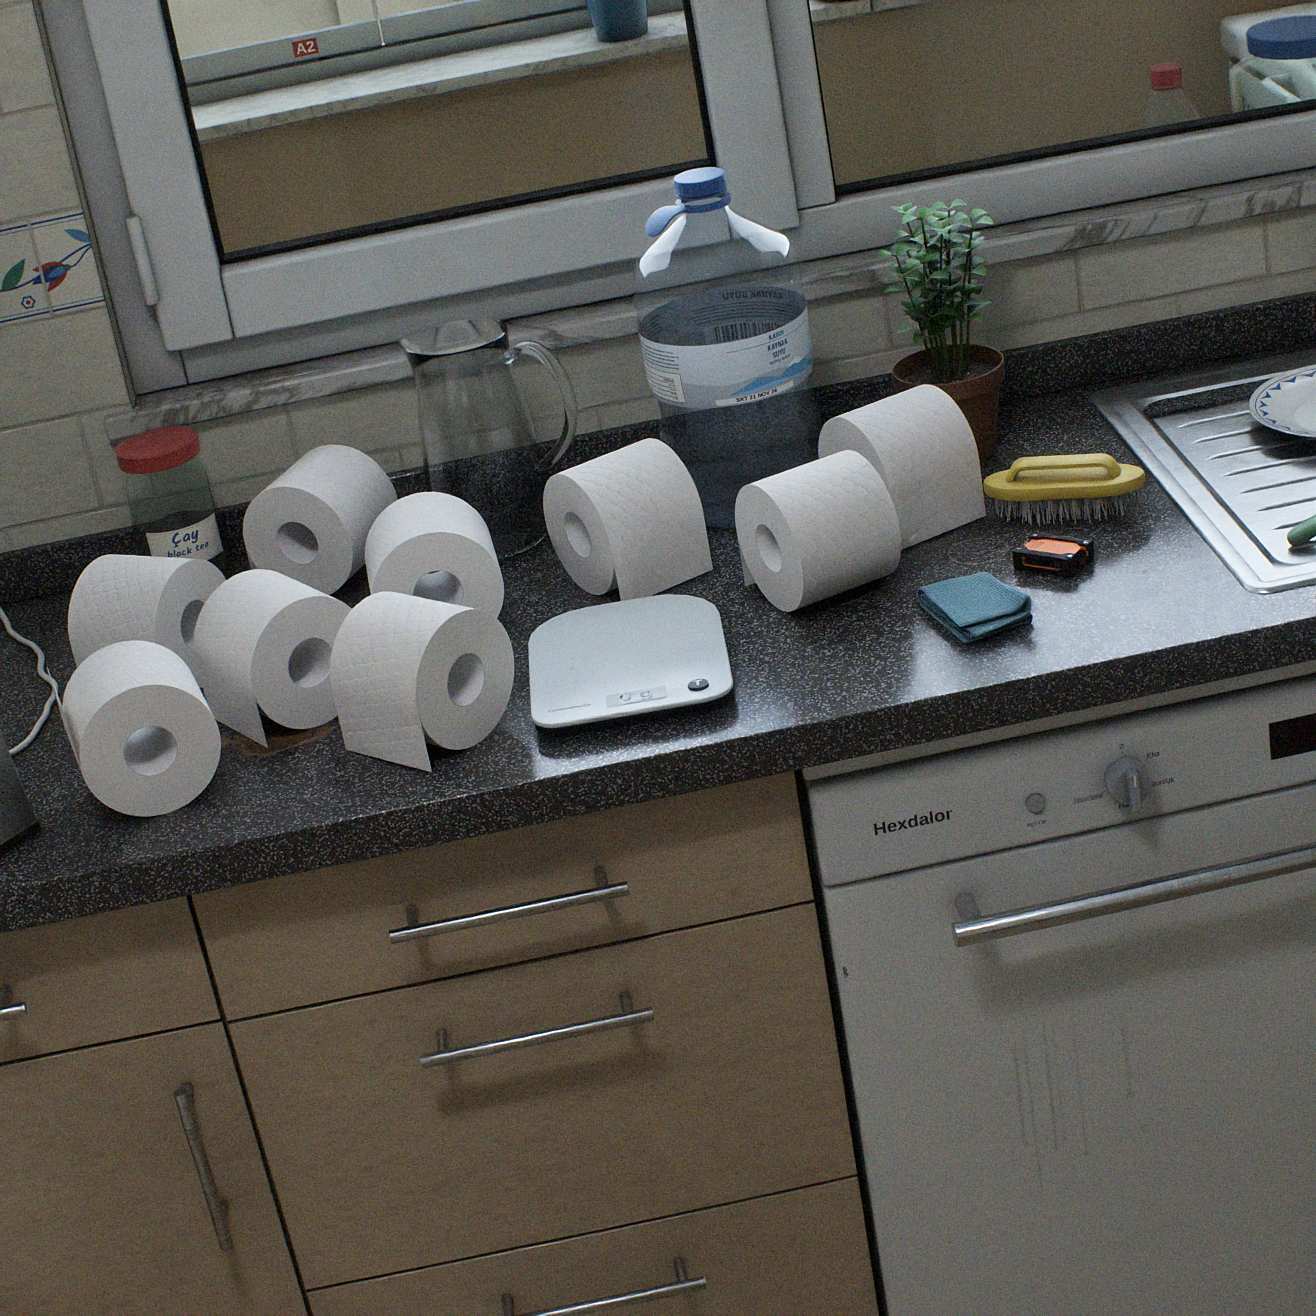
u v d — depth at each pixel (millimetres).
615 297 2662
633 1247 2389
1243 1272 2487
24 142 2485
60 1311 2336
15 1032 2213
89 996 2208
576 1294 2402
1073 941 2303
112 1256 2318
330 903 2202
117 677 2162
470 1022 2268
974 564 2371
